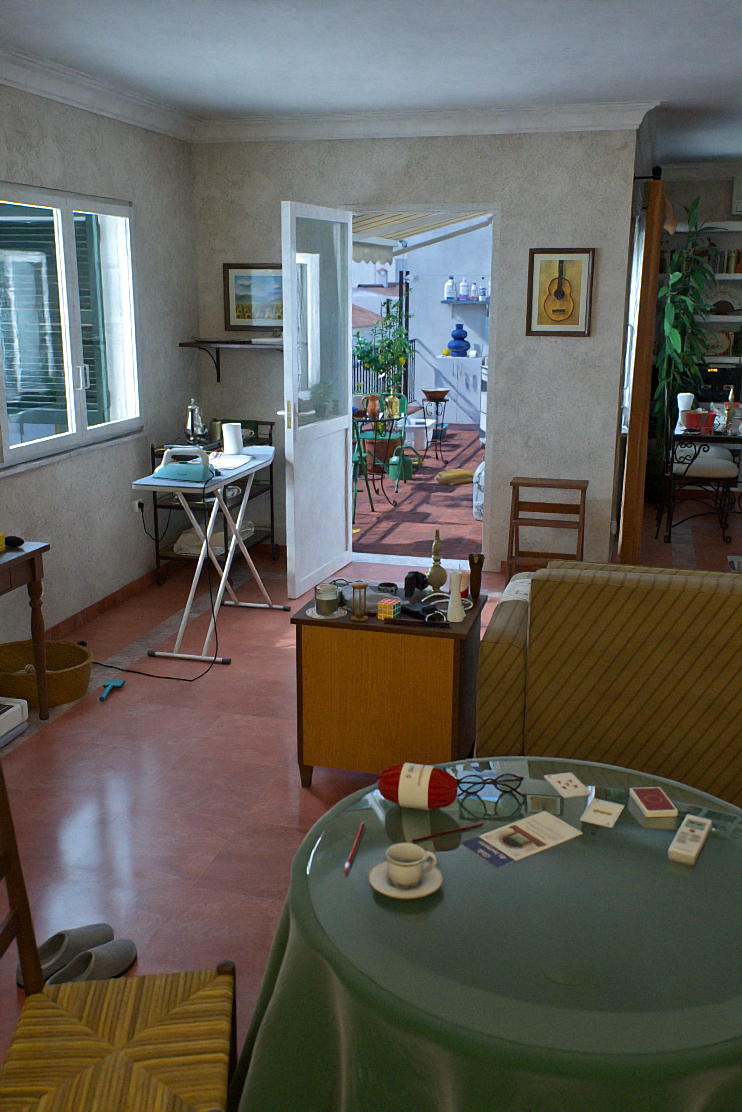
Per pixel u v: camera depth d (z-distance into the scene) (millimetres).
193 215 6329
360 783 3678
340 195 6093
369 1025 1493
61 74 4726
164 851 3238
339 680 3507
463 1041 1407
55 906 2956
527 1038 1413
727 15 3728
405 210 6019
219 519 6783
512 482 5857
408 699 3457
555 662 3286
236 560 6618
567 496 6161
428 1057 1456
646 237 5847
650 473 8337
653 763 3279
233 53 4346
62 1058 1783
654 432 8595
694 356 8384
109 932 2768
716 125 6294
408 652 3418
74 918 2901
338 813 1999
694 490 8586
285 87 5087
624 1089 1361
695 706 3196
